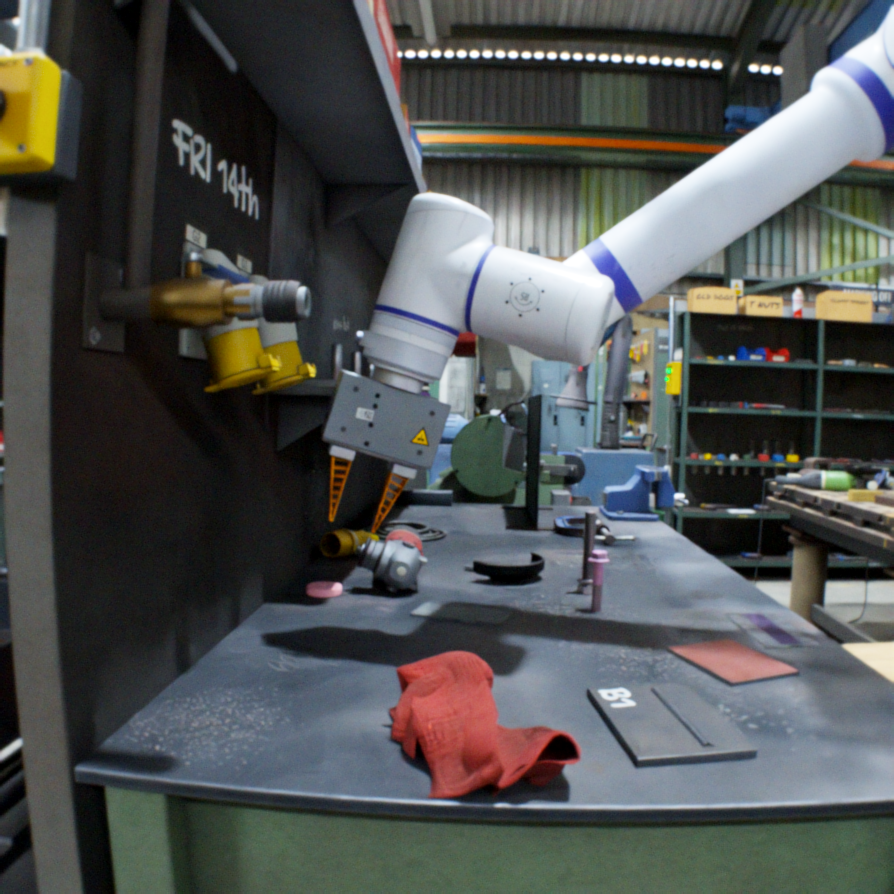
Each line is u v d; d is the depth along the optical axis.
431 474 3.870
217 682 0.679
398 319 0.784
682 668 0.753
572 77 10.674
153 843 0.496
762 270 10.763
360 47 0.734
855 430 5.176
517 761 0.512
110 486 0.559
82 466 0.516
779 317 4.919
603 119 10.741
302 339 1.129
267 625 0.872
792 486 3.819
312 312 1.184
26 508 0.478
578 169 10.808
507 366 10.803
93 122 0.497
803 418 5.164
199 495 0.747
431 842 0.522
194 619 0.735
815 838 0.511
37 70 0.405
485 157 10.615
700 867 0.516
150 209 0.529
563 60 10.654
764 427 5.202
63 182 0.456
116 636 0.571
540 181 10.819
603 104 10.724
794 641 0.827
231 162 0.794
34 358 0.471
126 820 0.496
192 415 0.723
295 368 0.849
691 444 5.231
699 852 0.515
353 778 0.510
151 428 0.631
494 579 1.156
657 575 1.201
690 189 0.846
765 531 5.250
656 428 7.482
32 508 0.478
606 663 0.771
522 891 0.522
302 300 0.520
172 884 0.498
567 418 10.363
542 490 3.126
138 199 0.520
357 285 1.565
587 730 0.602
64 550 0.494
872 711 0.624
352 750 0.555
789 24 9.520
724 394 5.198
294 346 0.856
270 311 0.520
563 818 0.477
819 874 0.513
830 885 0.513
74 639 0.506
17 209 0.465
